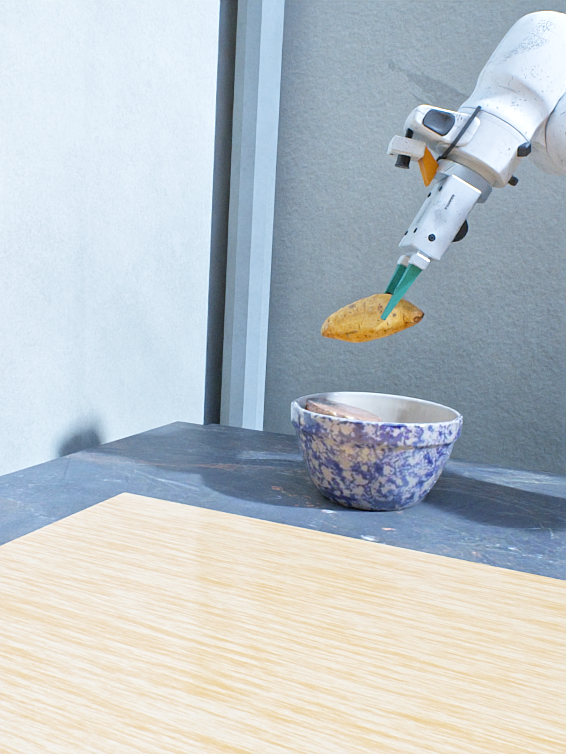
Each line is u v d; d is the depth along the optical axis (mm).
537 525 761
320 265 1375
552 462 1247
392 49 1277
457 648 489
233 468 924
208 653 465
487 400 1279
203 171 1292
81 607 519
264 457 990
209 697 416
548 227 1208
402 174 1295
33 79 876
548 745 389
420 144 748
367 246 1335
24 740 370
